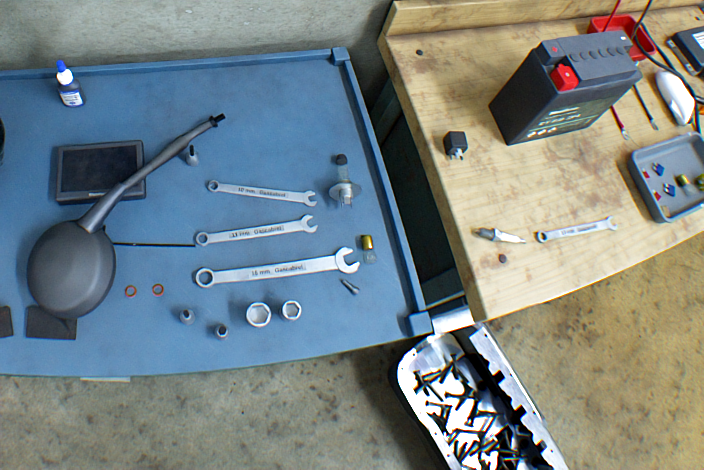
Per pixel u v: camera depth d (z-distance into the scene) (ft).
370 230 1.902
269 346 1.582
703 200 1.680
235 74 2.491
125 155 2.074
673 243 1.580
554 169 1.918
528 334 3.561
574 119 1.923
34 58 2.538
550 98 1.715
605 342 3.359
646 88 2.215
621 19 2.496
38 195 2.000
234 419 3.253
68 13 2.298
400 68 2.357
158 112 2.325
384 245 1.852
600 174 1.876
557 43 1.769
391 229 1.901
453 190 1.885
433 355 3.431
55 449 3.000
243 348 1.578
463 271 1.697
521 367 3.352
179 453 3.045
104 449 3.037
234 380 3.490
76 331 1.602
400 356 3.569
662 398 2.820
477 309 1.566
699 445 2.365
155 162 2.005
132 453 3.029
